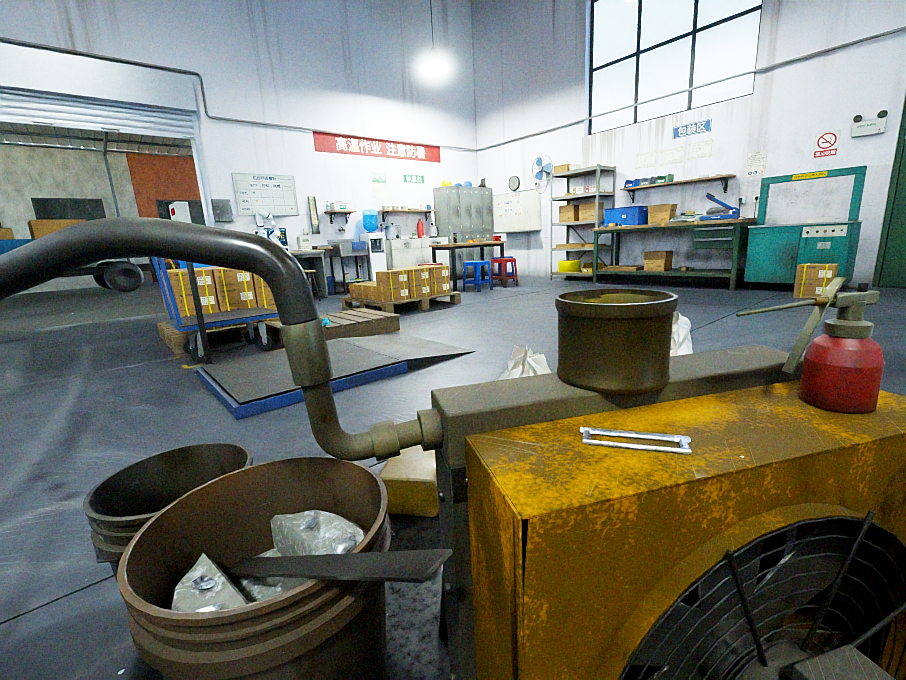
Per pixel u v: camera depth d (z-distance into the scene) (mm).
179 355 3389
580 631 386
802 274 4382
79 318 5883
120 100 5037
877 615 587
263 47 6117
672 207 5991
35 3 4638
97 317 5885
